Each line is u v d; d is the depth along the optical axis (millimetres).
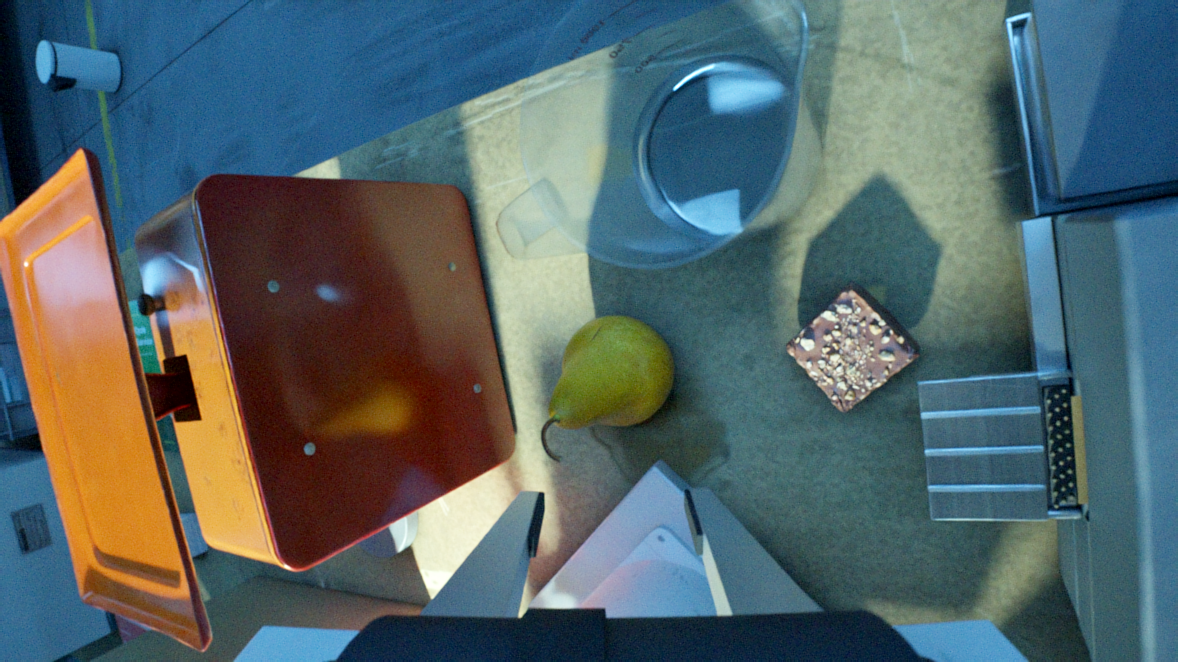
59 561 925
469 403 434
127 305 237
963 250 308
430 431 399
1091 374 207
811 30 329
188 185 2255
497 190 451
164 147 2314
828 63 327
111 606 301
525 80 425
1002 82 287
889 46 311
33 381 312
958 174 304
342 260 358
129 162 2485
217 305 290
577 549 464
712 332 385
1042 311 242
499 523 186
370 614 563
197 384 315
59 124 2829
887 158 320
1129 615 184
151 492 261
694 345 393
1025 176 284
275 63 1888
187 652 540
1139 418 166
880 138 320
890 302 330
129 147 2468
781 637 63
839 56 324
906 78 309
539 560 485
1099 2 213
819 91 332
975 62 292
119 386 262
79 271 267
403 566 573
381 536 556
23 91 3033
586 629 64
